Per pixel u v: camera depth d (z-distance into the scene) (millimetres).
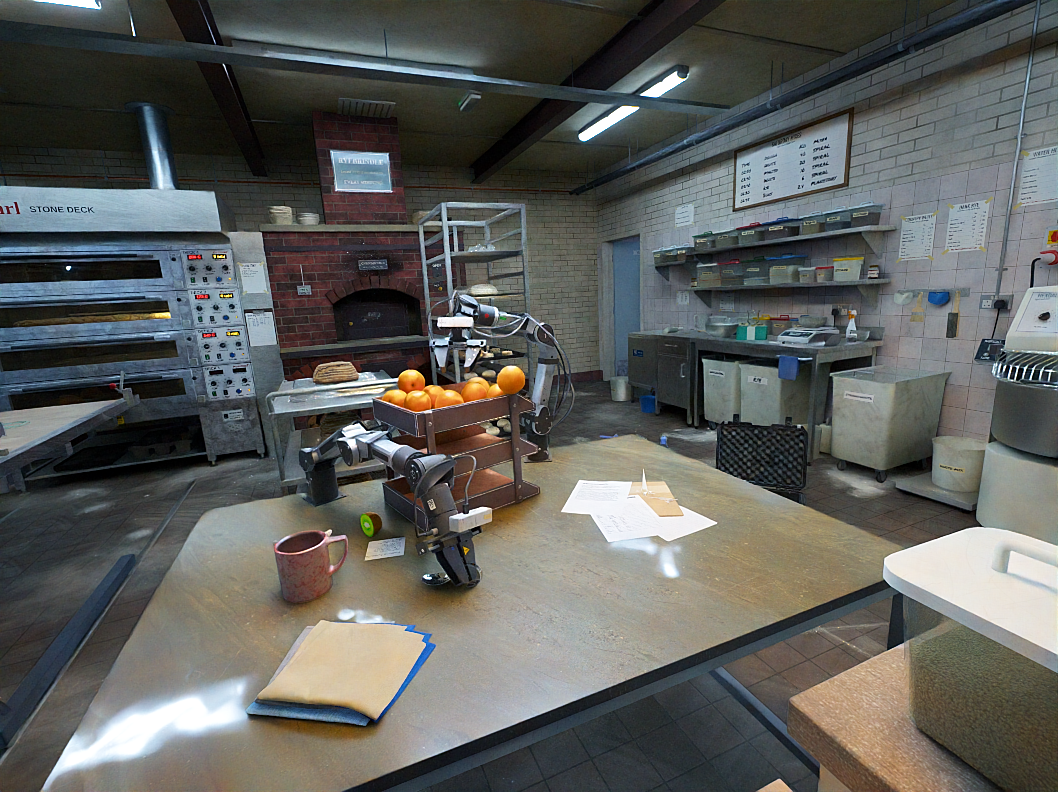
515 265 6801
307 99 3991
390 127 4478
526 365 7123
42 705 1779
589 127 4925
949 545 458
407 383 1259
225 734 627
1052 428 2129
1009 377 2475
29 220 3313
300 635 792
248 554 1083
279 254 4294
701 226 5263
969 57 3026
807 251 4177
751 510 1161
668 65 3732
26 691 1721
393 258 4662
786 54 3656
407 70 3043
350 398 2448
